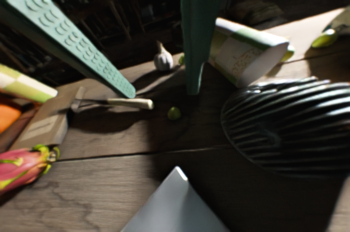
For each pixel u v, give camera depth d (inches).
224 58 5.95
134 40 105.59
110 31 101.39
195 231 3.48
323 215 3.29
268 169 4.09
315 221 3.26
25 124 11.13
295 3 65.95
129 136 6.84
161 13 105.08
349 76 5.41
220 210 3.92
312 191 3.61
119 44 110.79
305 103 3.10
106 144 6.96
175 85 8.50
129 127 7.26
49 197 5.92
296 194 3.67
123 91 3.31
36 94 11.48
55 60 79.04
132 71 11.62
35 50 129.81
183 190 4.17
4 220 5.85
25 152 6.33
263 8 44.08
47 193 6.09
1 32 110.34
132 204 4.73
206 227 3.47
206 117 6.19
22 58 123.58
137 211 4.54
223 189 4.23
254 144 4.48
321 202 3.43
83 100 8.97
